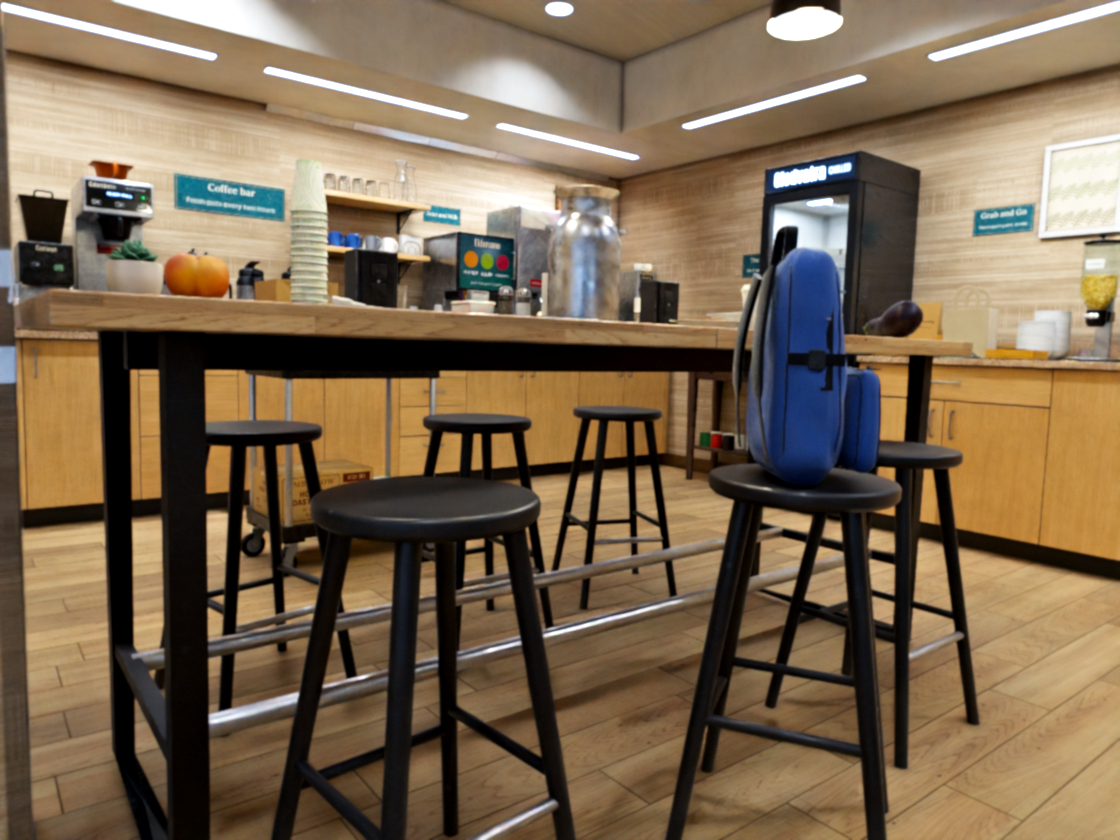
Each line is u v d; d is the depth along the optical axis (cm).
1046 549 340.8
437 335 122.9
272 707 131.1
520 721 184.6
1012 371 341.0
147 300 97.2
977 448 353.8
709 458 568.4
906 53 355.8
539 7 420.5
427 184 529.2
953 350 229.8
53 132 397.0
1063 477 326.6
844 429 130.2
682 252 582.8
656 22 435.5
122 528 155.3
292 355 144.4
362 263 149.7
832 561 234.1
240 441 177.2
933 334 401.8
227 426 193.1
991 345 367.9
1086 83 372.5
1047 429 330.8
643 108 484.4
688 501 461.3
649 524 397.4
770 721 188.1
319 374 289.0
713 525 399.3
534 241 516.6
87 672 204.8
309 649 112.8
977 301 365.4
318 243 166.5
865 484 131.8
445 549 124.3
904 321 233.2
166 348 104.0
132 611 157.8
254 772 159.7
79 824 141.2
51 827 140.1
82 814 144.1
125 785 150.1
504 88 444.5
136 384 371.0
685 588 291.8
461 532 96.7
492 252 496.5
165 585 109.1
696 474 563.6
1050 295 387.7
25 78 387.9
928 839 143.8
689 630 247.9
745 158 533.7
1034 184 391.8
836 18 232.8
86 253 383.4
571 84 473.5
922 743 179.5
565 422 536.5
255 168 459.3
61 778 155.6
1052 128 384.6
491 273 497.4
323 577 111.6
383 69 398.9
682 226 581.9
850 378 130.4
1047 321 352.1
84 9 332.8
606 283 169.7
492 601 260.3
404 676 96.3
